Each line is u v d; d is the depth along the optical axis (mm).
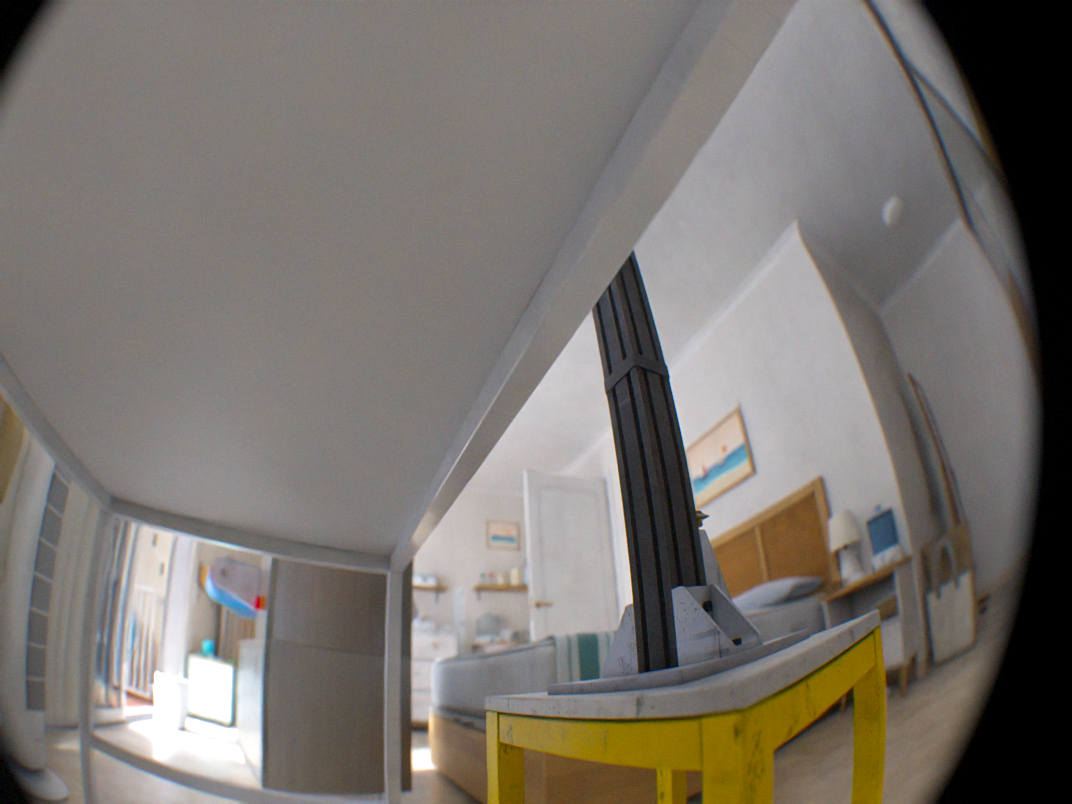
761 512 2359
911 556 1278
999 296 1322
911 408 2197
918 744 517
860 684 270
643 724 246
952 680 688
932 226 1865
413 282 347
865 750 232
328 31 184
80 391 437
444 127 242
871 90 1318
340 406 491
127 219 254
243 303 350
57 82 136
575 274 298
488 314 380
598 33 191
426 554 4798
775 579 2161
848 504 1765
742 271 2606
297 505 750
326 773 1161
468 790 1492
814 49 1291
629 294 558
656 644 385
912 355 2362
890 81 1205
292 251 311
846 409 1852
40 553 590
